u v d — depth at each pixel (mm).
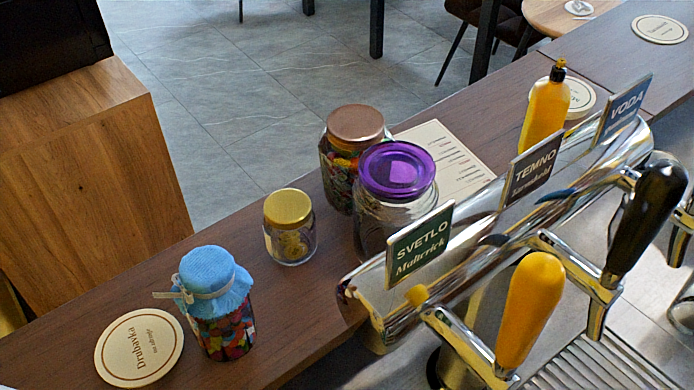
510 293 388
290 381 865
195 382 647
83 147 1442
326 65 2952
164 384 646
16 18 1349
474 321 690
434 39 3098
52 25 1408
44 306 1664
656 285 969
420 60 2970
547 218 574
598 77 1014
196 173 2442
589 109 945
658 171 423
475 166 869
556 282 362
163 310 710
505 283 625
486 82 1009
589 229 1052
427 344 902
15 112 1417
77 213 1547
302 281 735
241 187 2384
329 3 3365
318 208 818
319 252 766
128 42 3120
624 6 1173
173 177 1682
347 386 858
